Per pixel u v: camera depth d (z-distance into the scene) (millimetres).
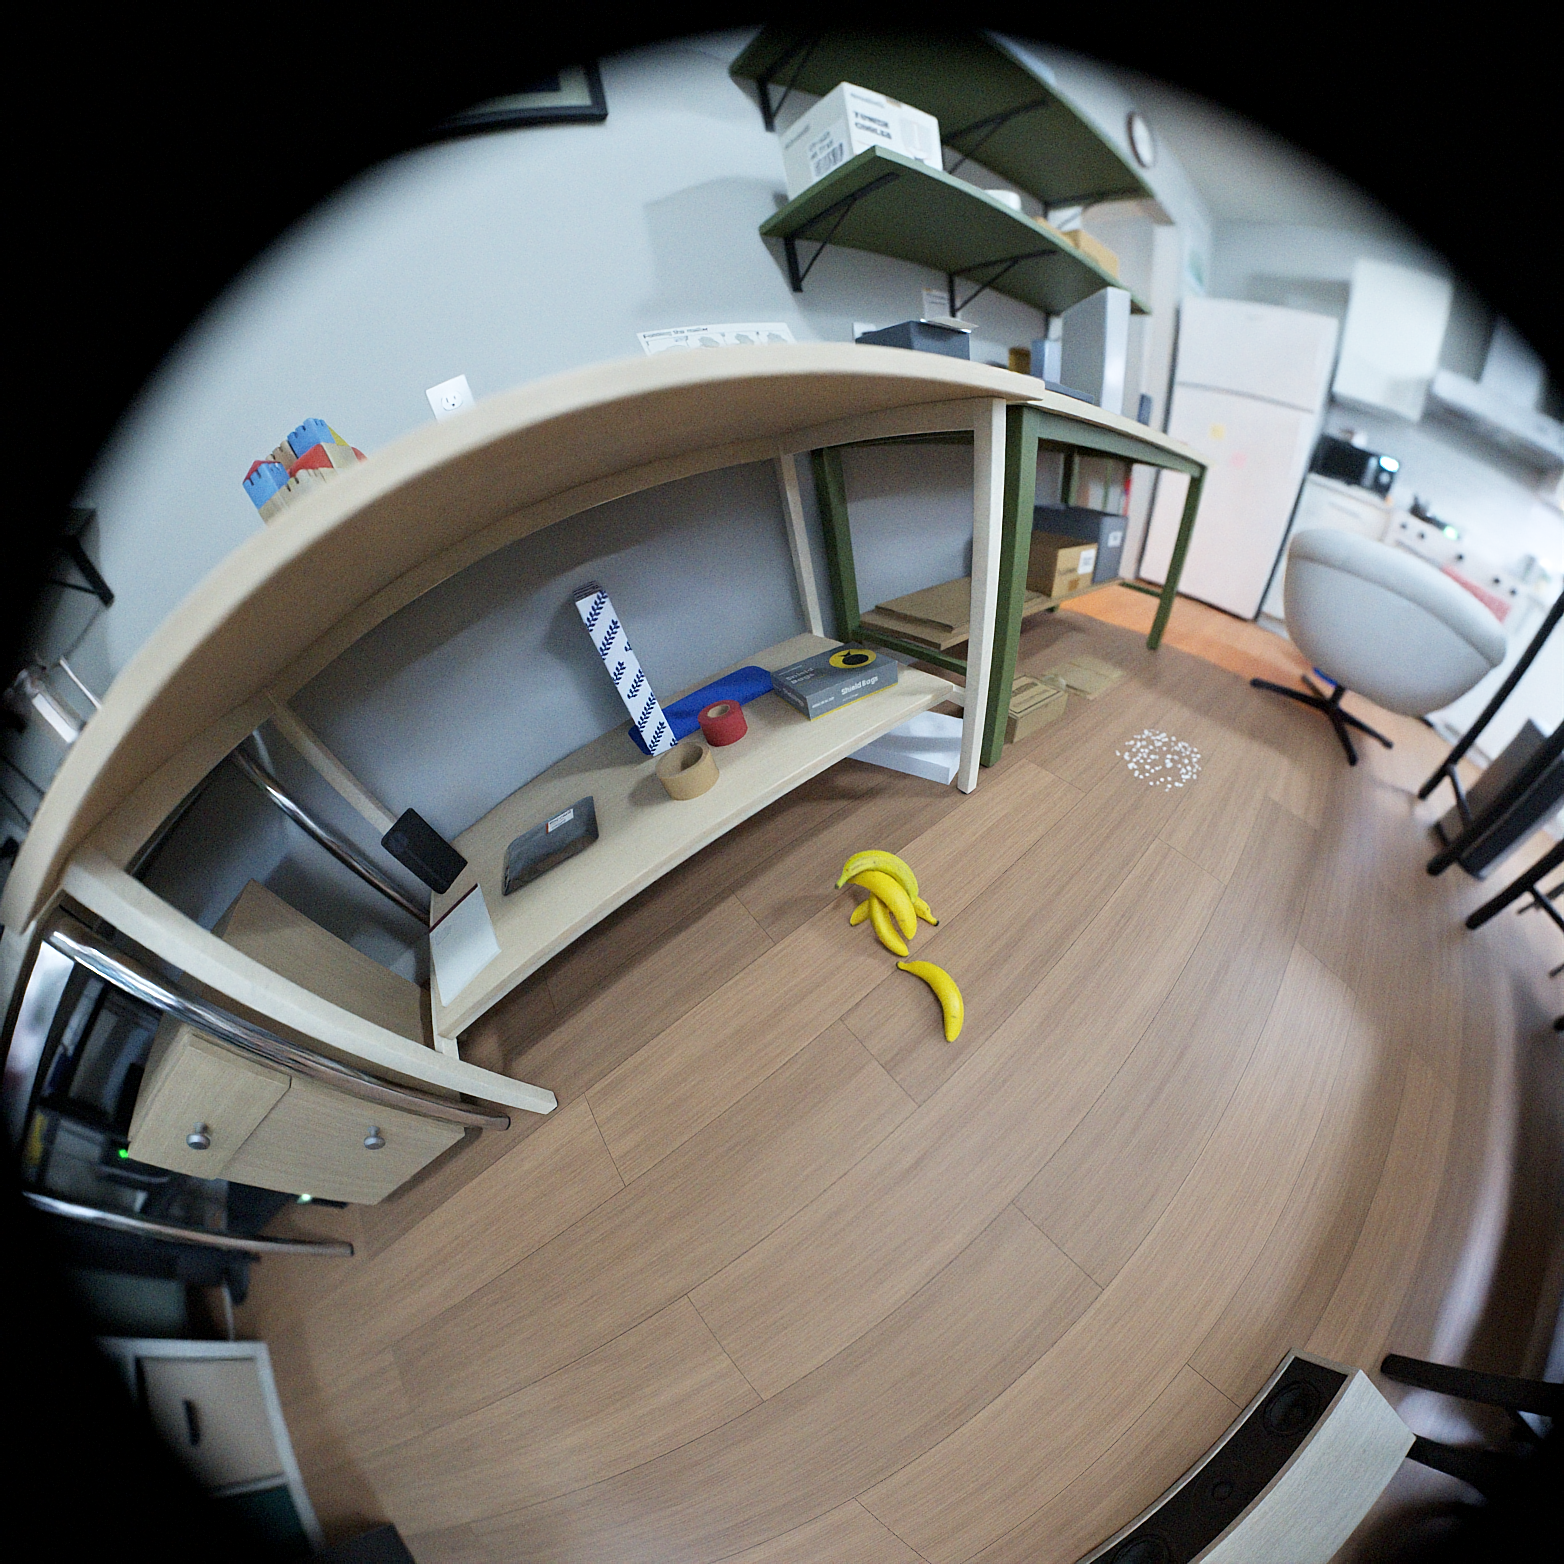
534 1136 573
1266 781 853
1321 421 660
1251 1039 525
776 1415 328
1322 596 674
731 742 686
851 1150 539
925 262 367
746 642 928
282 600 112
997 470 396
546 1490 207
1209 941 637
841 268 352
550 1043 676
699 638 846
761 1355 381
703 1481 259
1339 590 611
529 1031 694
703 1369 367
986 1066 584
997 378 267
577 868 561
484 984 460
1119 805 850
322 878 508
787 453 593
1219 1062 519
